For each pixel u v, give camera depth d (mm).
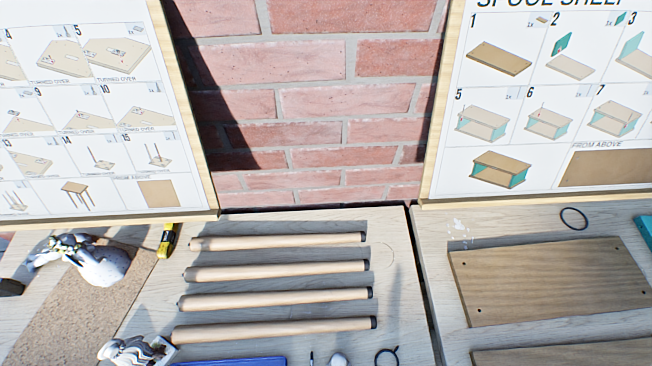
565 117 430
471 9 347
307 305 638
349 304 639
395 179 705
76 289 649
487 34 363
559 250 686
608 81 404
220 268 646
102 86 371
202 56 410
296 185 699
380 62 438
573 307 620
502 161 466
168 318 622
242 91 465
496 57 379
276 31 387
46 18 328
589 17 359
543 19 357
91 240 691
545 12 353
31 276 666
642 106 427
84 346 590
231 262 686
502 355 573
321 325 592
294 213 754
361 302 641
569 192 507
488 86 399
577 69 393
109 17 331
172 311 629
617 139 456
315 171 660
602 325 618
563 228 735
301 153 601
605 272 659
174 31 378
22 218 475
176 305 636
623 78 403
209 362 562
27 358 578
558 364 565
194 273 639
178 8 356
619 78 403
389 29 395
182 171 444
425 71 455
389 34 403
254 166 629
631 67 395
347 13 374
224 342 599
